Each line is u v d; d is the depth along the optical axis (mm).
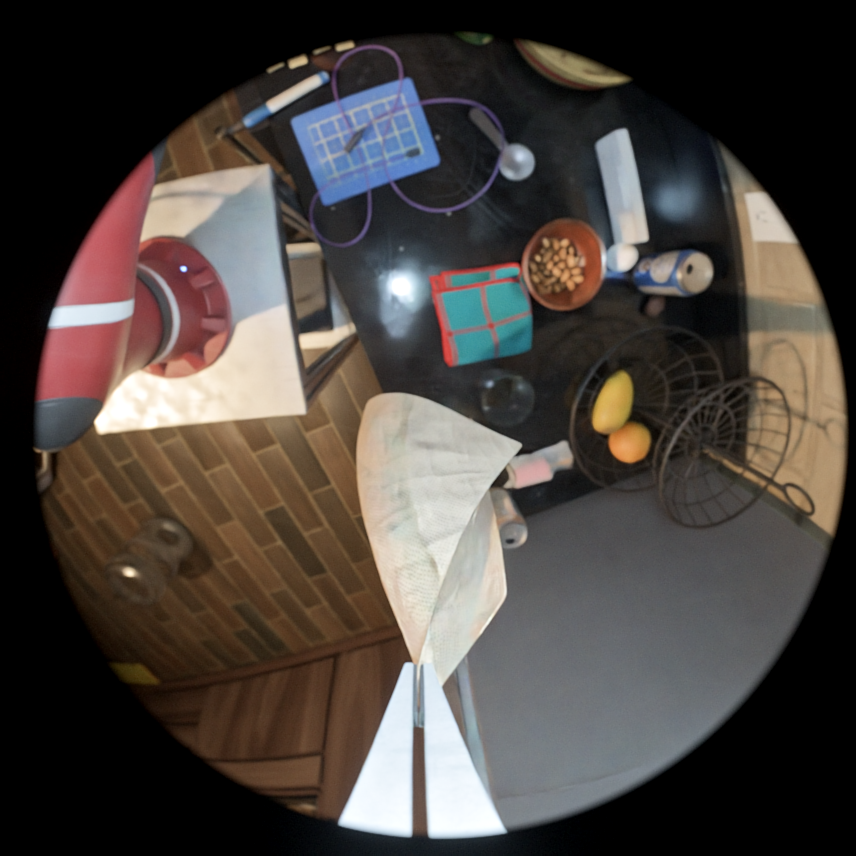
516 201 510
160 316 378
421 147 465
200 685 2050
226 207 440
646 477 747
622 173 459
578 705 414
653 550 581
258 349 520
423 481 251
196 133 1059
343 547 1826
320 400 1517
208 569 1788
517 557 679
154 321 367
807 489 503
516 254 541
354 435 1597
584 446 690
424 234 515
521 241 534
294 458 1604
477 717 444
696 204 504
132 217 188
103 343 202
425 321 564
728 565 499
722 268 512
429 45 407
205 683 2058
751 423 596
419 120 450
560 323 591
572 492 729
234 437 1532
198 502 1631
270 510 1693
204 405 541
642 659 434
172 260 445
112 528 1628
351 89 424
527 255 485
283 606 1941
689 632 439
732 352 561
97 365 204
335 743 1472
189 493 1607
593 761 348
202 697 1887
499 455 285
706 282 472
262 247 467
